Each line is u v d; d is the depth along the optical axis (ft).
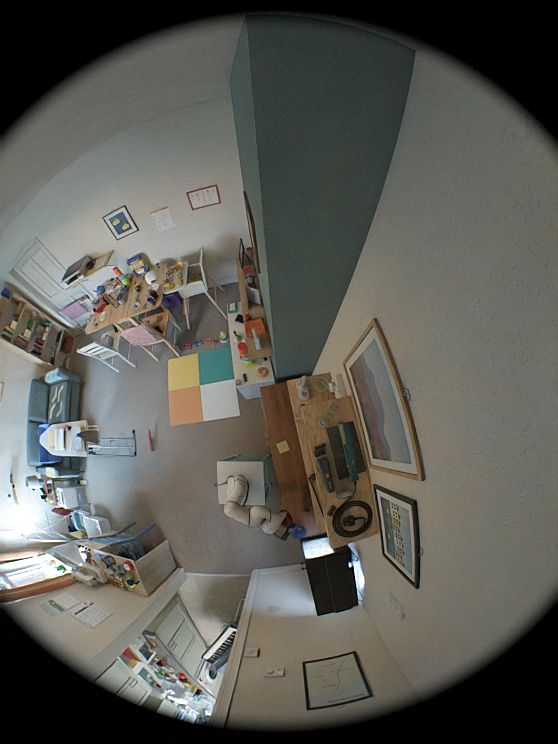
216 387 7.834
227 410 7.524
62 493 4.666
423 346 1.255
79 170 2.061
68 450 4.136
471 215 0.507
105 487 6.309
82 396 7.802
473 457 0.815
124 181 3.386
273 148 0.750
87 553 3.131
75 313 7.574
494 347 0.648
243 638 1.851
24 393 5.000
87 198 3.162
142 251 6.364
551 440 0.287
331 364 3.651
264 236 1.454
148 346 8.592
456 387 0.977
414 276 1.152
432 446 1.245
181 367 8.158
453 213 0.610
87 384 8.026
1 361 3.563
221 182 4.732
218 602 4.616
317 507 2.999
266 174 0.933
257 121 0.552
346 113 0.484
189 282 7.370
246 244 7.628
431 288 1.027
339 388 3.143
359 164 0.861
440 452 1.147
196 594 4.721
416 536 1.267
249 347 4.027
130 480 6.522
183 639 2.535
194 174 4.172
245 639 1.828
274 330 2.978
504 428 0.598
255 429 7.287
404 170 0.745
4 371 3.748
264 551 5.665
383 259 1.443
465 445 0.896
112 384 7.993
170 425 7.358
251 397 7.329
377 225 1.332
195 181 4.432
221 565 5.396
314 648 1.415
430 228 0.829
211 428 7.318
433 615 0.571
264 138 0.674
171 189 4.417
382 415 2.015
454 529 0.846
